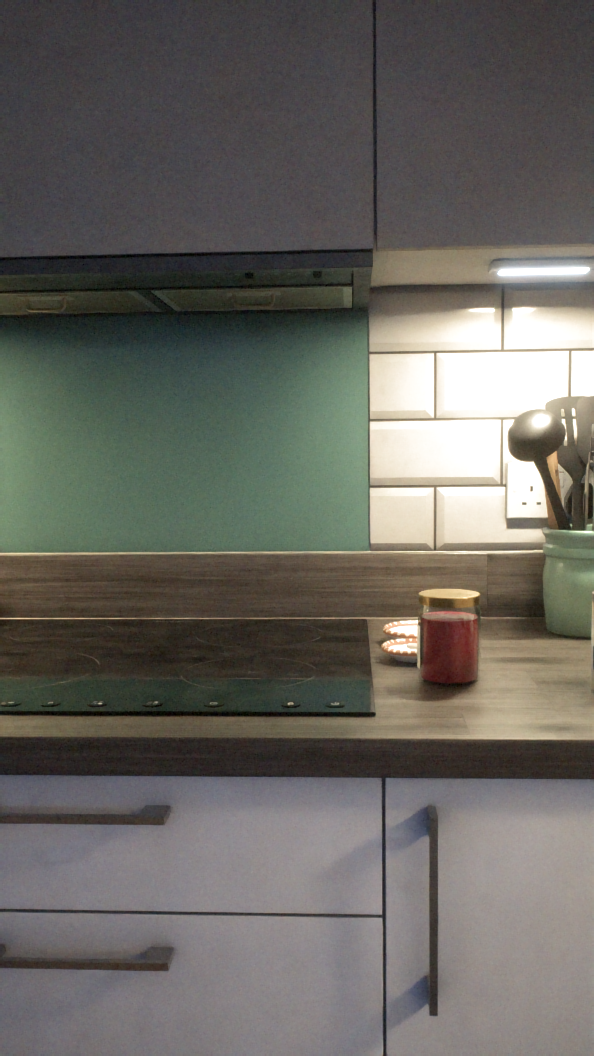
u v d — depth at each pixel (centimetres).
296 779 90.5
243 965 92.4
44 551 150.8
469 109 104.6
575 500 139.6
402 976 91.6
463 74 104.3
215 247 107.4
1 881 93.0
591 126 104.0
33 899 93.0
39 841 92.4
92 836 92.1
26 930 93.3
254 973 92.4
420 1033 92.1
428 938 91.2
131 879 92.3
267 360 146.3
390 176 105.7
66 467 149.4
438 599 105.4
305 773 88.0
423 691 104.0
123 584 149.3
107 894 92.5
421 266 128.0
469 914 90.7
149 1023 93.5
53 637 134.2
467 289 143.7
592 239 105.1
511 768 86.9
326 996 92.2
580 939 90.4
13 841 92.6
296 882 91.4
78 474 149.4
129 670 113.7
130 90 106.4
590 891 89.9
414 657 116.1
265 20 104.9
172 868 91.9
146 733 89.8
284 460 147.5
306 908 91.6
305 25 104.7
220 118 106.1
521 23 103.5
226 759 88.3
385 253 119.1
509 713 95.1
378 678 110.0
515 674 111.2
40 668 115.3
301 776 88.1
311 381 146.2
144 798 91.5
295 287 122.3
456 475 146.0
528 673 111.6
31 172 107.7
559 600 132.0
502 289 143.8
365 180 105.8
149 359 147.2
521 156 104.7
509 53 103.8
